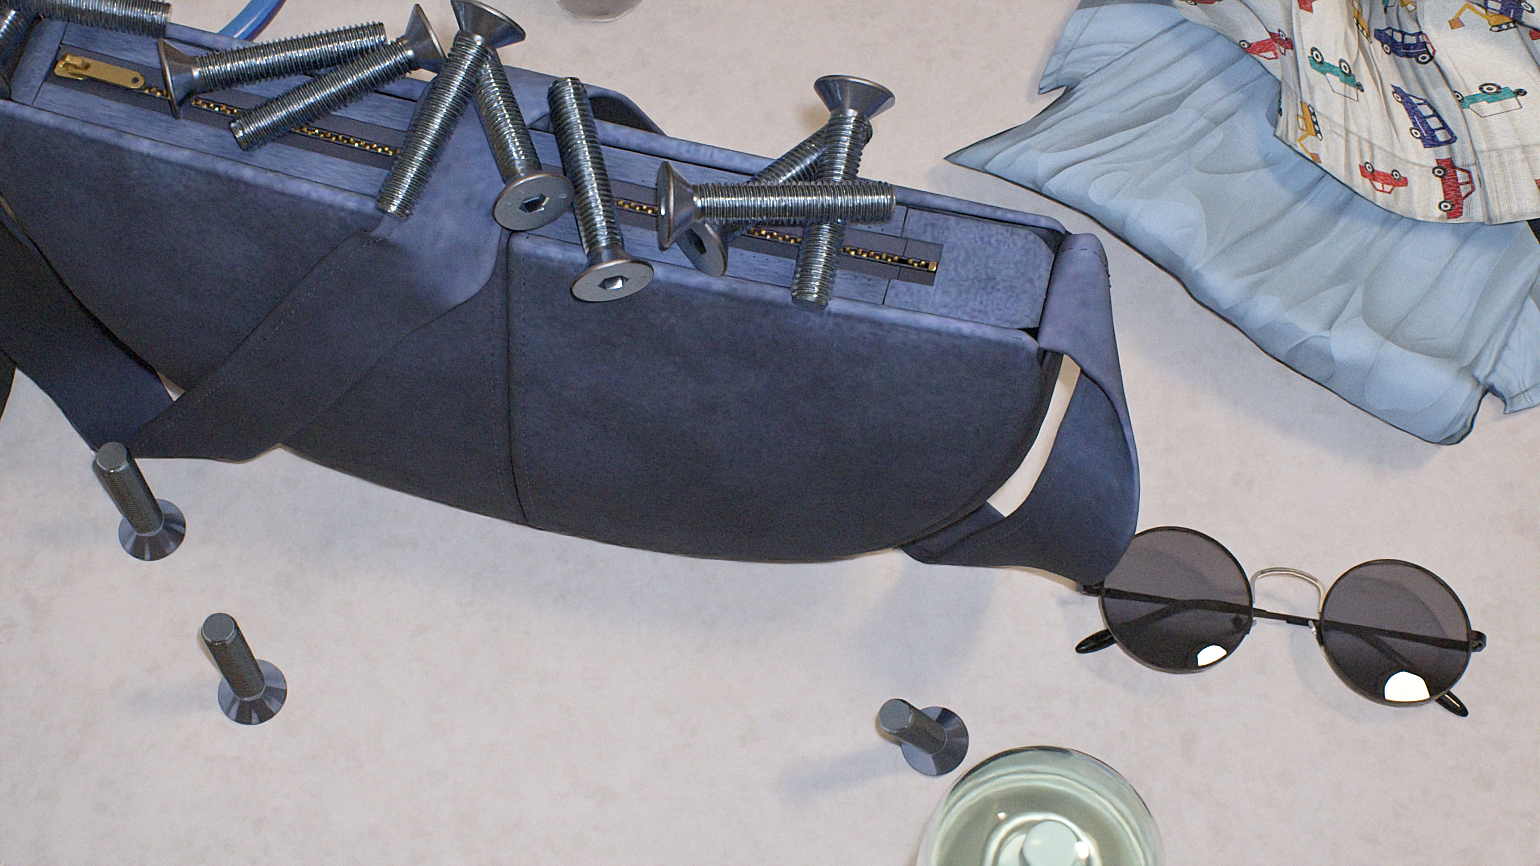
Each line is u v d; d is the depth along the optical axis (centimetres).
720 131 95.7
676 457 77.1
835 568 88.0
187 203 73.3
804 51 97.4
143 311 78.2
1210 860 83.7
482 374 76.1
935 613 87.4
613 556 88.1
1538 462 90.1
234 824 83.8
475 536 88.4
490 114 71.3
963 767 85.0
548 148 73.2
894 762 85.0
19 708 85.4
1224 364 91.7
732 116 96.0
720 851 83.6
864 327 70.6
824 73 96.9
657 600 87.4
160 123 72.9
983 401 72.0
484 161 71.9
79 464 89.4
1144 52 96.3
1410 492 89.6
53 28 73.8
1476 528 89.0
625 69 96.9
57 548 88.0
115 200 74.0
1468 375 86.7
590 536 84.9
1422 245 92.4
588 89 73.6
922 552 87.4
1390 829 84.2
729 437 75.5
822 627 87.1
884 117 96.1
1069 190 89.8
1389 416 87.9
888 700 79.2
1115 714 85.8
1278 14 91.7
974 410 72.4
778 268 71.4
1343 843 84.0
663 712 85.7
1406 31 94.8
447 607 87.2
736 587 87.7
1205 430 90.5
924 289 70.9
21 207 76.0
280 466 89.5
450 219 71.2
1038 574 88.1
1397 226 92.6
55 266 78.6
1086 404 73.4
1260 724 85.7
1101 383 71.6
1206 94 95.0
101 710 85.4
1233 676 86.5
